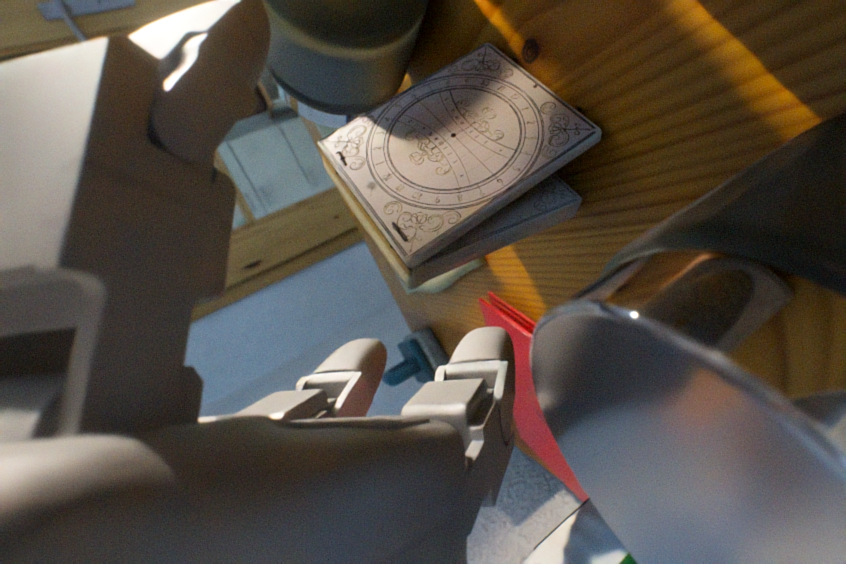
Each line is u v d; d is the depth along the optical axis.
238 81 0.086
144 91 0.067
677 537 0.066
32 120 0.063
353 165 0.146
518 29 0.155
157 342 0.064
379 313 1.518
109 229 0.060
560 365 0.072
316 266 1.516
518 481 0.414
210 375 1.382
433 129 0.149
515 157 0.139
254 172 3.289
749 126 0.105
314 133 0.536
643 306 0.051
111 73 0.063
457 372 0.159
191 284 0.071
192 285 0.071
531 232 0.159
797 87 0.093
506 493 0.406
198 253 0.072
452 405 0.120
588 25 0.130
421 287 0.423
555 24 0.140
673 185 0.131
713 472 0.051
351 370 0.172
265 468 0.056
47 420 0.054
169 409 0.065
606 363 0.059
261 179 3.306
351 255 1.564
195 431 0.057
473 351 0.164
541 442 0.318
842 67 0.086
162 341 0.065
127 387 0.060
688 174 0.125
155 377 0.063
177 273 0.068
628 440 0.064
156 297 0.065
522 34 0.155
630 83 0.127
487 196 0.133
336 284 1.541
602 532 0.158
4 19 1.201
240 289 1.409
